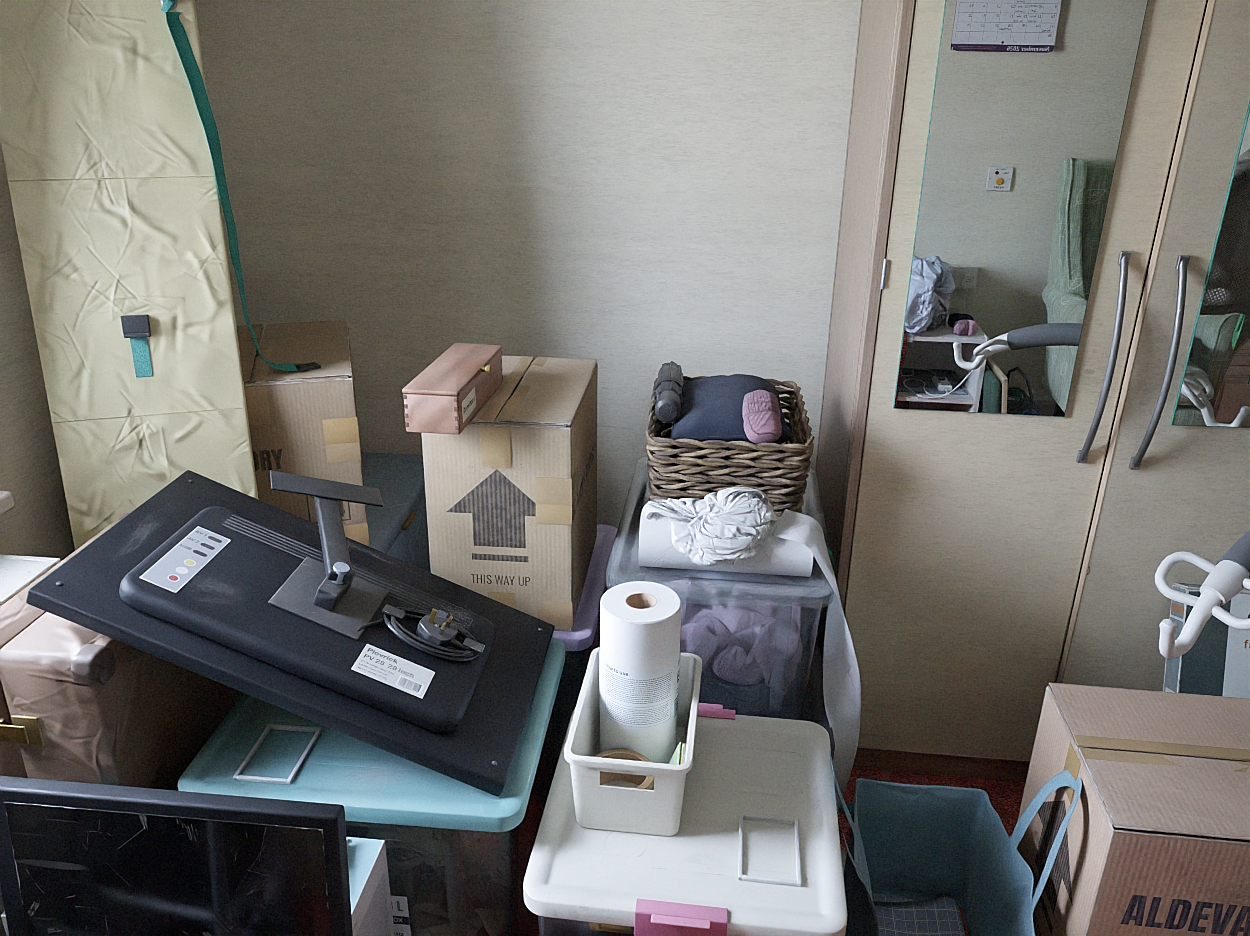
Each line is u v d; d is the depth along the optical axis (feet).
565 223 6.994
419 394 4.858
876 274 5.136
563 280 7.155
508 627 5.066
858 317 5.549
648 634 4.263
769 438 5.177
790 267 6.953
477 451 5.196
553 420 5.135
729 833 4.233
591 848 4.140
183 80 5.015
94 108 4.937
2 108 4.830
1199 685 5.404
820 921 3.793
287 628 4.230
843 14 6.299
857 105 6.118
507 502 5.294
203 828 3.263
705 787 4.496
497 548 5.403
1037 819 4.970
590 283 7.144
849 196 6.274
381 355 7.525
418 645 4.420
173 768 4.534
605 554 6.443
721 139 6.668
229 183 7.129
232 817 3.242
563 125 6.737
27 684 3.948
